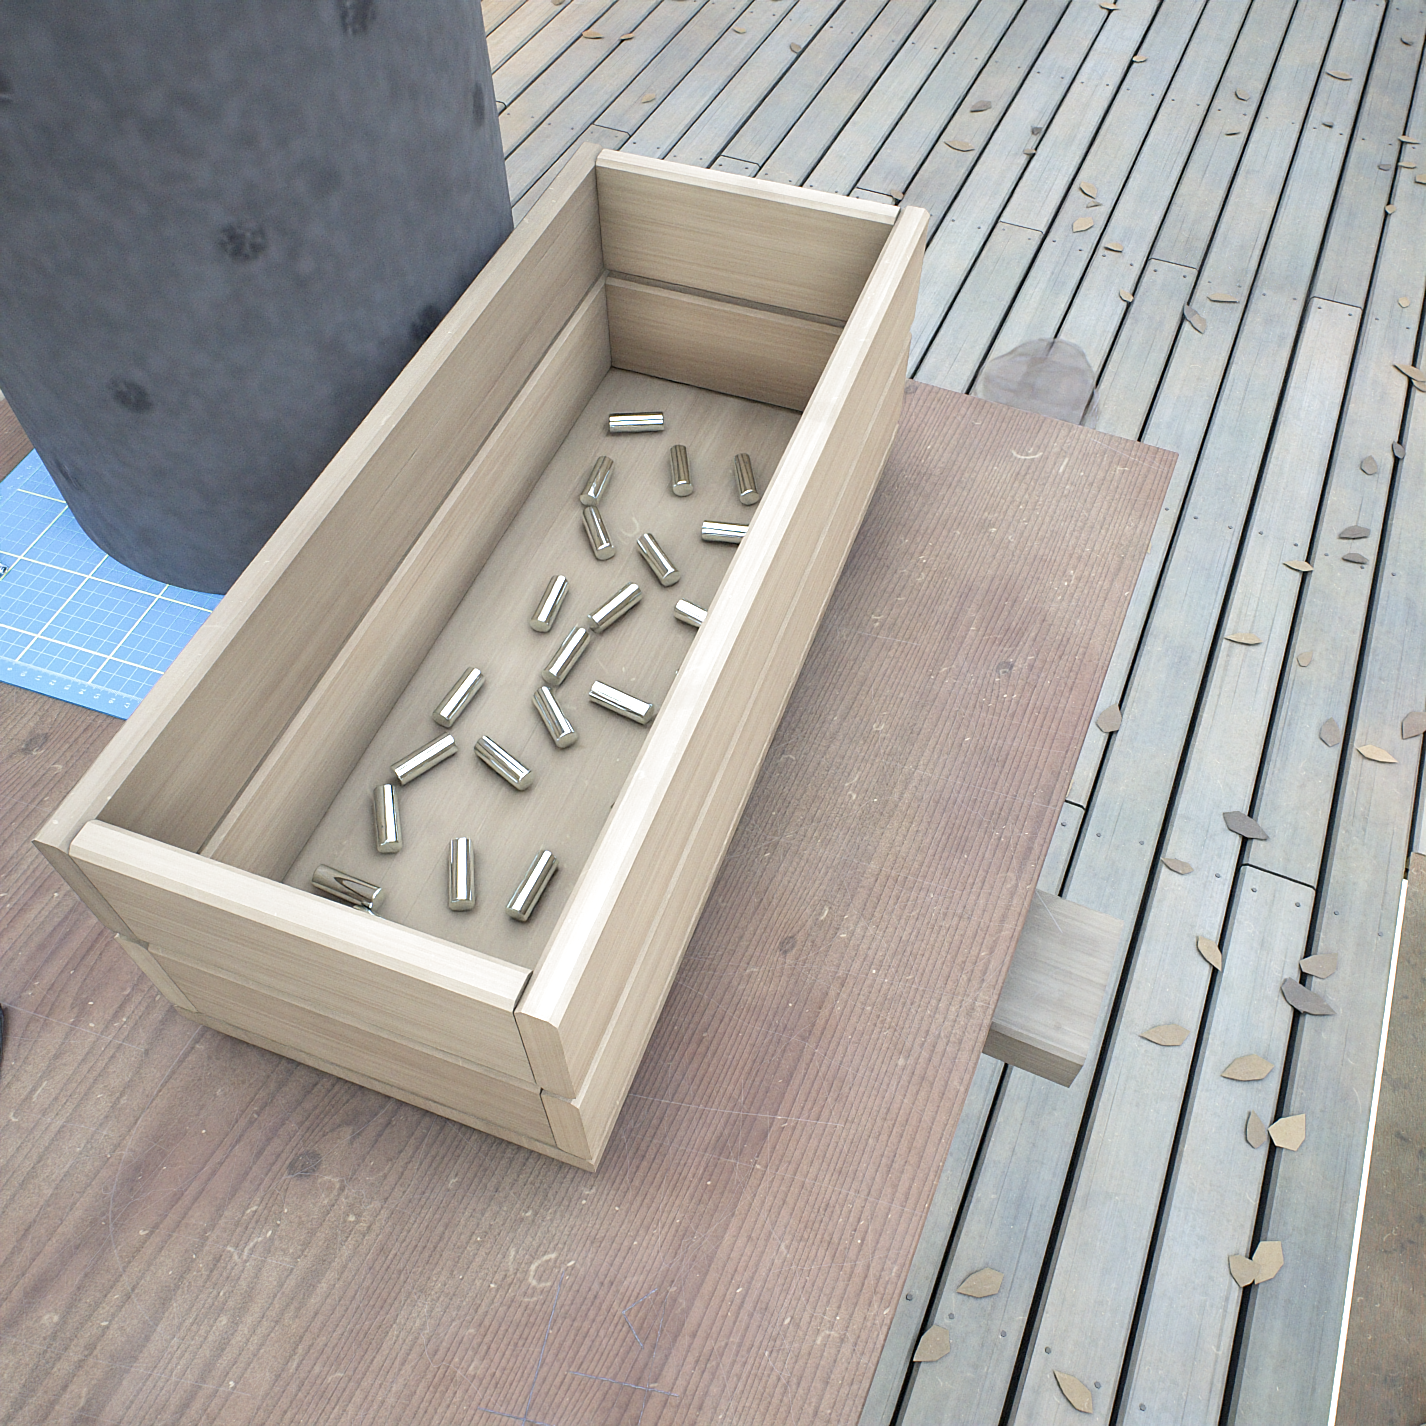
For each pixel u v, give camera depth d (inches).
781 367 31.13
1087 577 30.47
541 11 111.73
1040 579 30.44
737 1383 20.20
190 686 19.67
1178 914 58.94
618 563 29.07
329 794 24.86
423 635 26.88
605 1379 20.21
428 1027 18.34
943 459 32.95
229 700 20.70
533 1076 18.42
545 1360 20.40
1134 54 108.20
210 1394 20.12
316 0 20.85
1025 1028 25.11
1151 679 67.17
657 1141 22.48
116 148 21.09
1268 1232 50.54
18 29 19.46
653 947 20.85
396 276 25.27
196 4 19.81
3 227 22.43
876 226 27.27
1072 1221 50.82
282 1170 22.20
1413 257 89.55
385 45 22.34
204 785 20.70
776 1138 22.51
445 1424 19.87
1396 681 67.05
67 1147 22.45
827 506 25.15
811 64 106.04
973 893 25.40
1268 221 92.23
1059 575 30.51
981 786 26.92
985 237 91.48
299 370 25.37
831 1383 20.19
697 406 32.31
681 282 30.20
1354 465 76.90
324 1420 19.90
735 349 31.19
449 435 25.48
